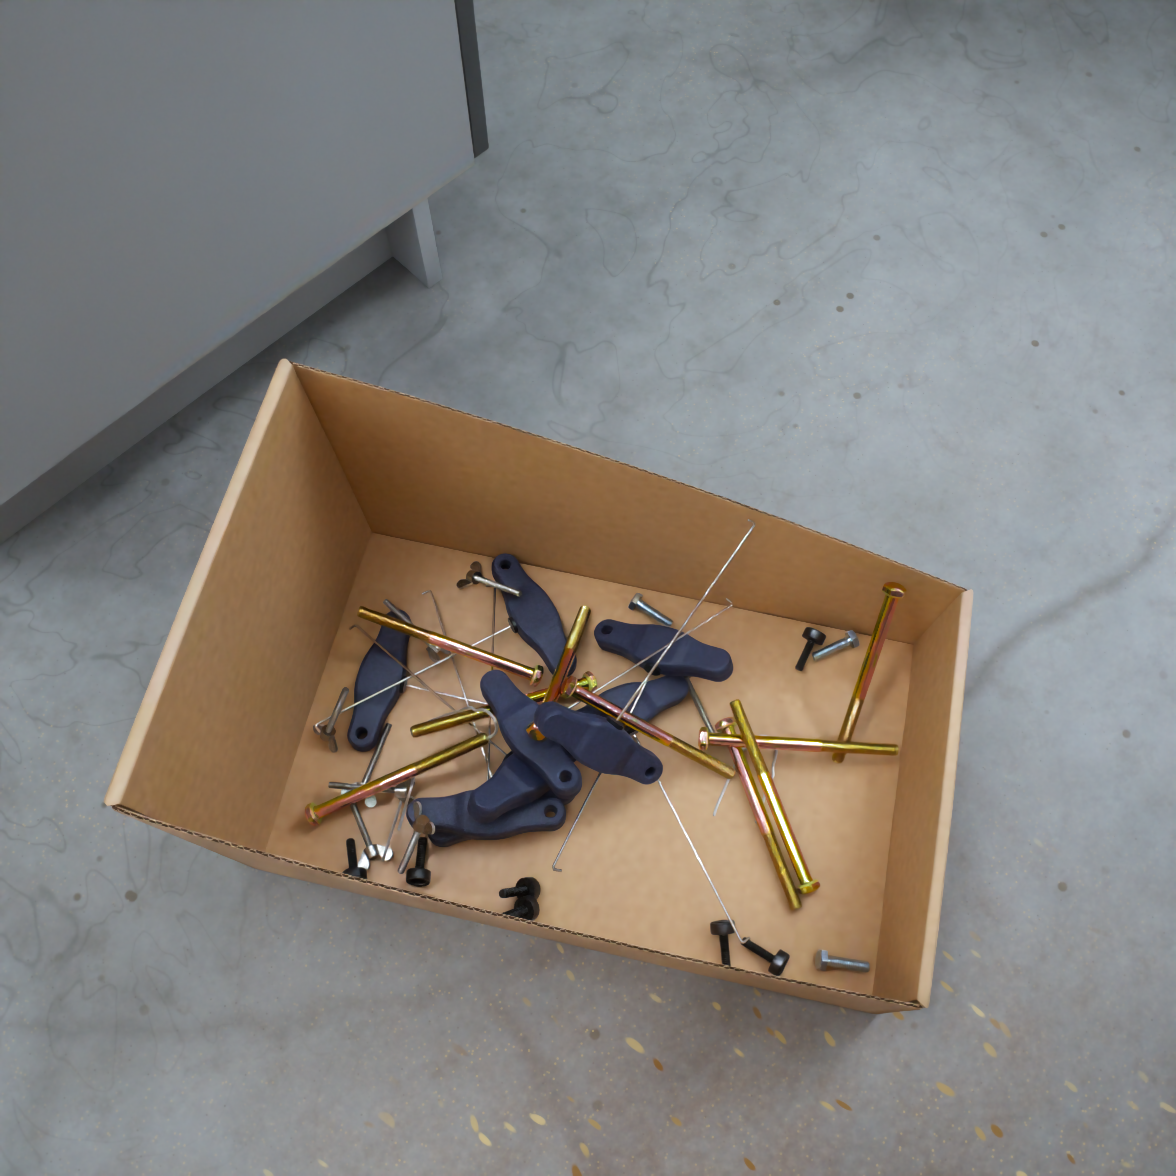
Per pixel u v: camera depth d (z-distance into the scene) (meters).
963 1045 0.685
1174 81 1.024
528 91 1.012
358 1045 0.685
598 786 0.749
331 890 0.723
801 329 0.904
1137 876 0.727
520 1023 0.691
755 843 0.734
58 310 0.648
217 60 0.606
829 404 0.875
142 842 0.735
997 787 0.751
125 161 0.609
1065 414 0.872
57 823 0.740
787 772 0.753
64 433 0.723
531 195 0.961
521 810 0.709
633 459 0.854
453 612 0.800
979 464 0.853
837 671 0.782
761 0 1.063
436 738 0.762
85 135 0.578
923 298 0.917
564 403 0.875
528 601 0.785
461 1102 0.672
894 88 1.016
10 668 0.785
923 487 0.845
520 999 0.696
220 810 0.637
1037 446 0.860
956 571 0.817
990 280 0.926
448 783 0.750
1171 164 0.981
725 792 0.747
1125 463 0.854
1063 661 0.788
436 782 0.750
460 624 0.796
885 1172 0.656
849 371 0.888
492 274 0.926
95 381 0.711
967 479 0.848
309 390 0.635
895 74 1.023
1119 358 0.894
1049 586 0.812
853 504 0.839
